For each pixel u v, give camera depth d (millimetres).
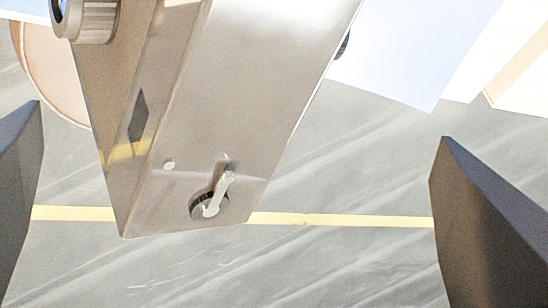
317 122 1889
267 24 180
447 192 136
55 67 728
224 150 212
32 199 134
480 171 129
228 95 195
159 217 225
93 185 1740
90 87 243
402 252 2704
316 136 1935
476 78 420
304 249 2393
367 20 343
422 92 386
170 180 213
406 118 2033
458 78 413
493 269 118
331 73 359
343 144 2012
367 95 1882
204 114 197
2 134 121
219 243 2161
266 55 189
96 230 1881
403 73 375
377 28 349
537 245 108
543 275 105
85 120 803
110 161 230
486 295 121
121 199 224
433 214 143
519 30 401
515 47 412
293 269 2473
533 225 114
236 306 2522
